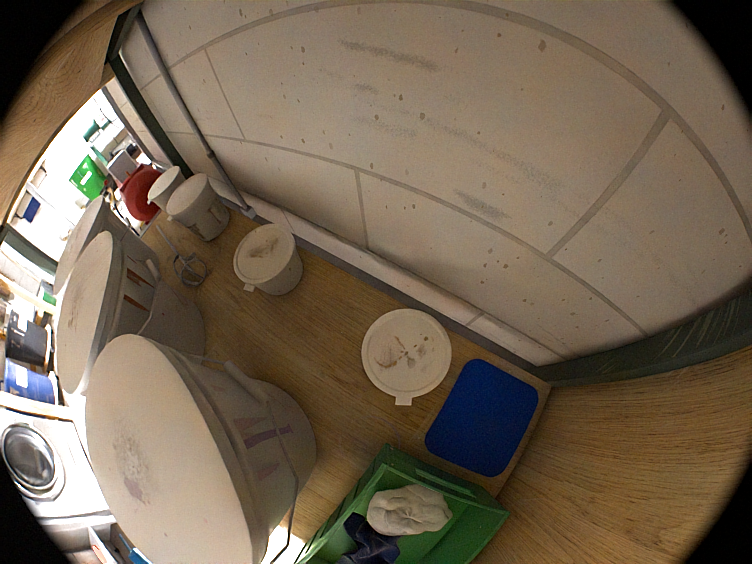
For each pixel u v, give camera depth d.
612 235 0.137
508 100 0.114
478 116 0.140
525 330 0.366
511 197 0.187
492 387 0.363
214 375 0.209
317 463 0.327
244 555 0.074
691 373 0.076
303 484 0.255
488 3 0.056
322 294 0.448
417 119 0.172
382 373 0.306
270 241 0.397
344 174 0.295
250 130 0.297
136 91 0.253
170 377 0.129
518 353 0.462
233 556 0.072
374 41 0.117
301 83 0.182
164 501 0.084
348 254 0.534
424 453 0.330
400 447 0.337
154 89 0.262
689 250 0.073
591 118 0.084
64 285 0.186
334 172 0.302
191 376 0.156
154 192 0.443
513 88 0.104
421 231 0.315
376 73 0.145
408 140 0.198
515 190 0.178
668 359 0.109
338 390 0.379
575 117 0.092
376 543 0.233
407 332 0.327
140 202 0.633
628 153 0.080
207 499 0.093
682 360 0.091
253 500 0.117
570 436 0.233
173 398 0.123
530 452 0.299
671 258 0.095
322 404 0.370
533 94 0.099
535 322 0.327
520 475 0.278
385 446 0.311
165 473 0.097
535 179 0.156
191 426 0.116
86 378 0.127
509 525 0.202
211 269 0.484
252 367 0.396
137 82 0.243
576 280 0.208
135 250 0.397
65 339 0.138
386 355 0.315
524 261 0.243
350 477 0.317
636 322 0.173
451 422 0.345
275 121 0.256
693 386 0.066
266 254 0.387
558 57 0.065
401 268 0.446
